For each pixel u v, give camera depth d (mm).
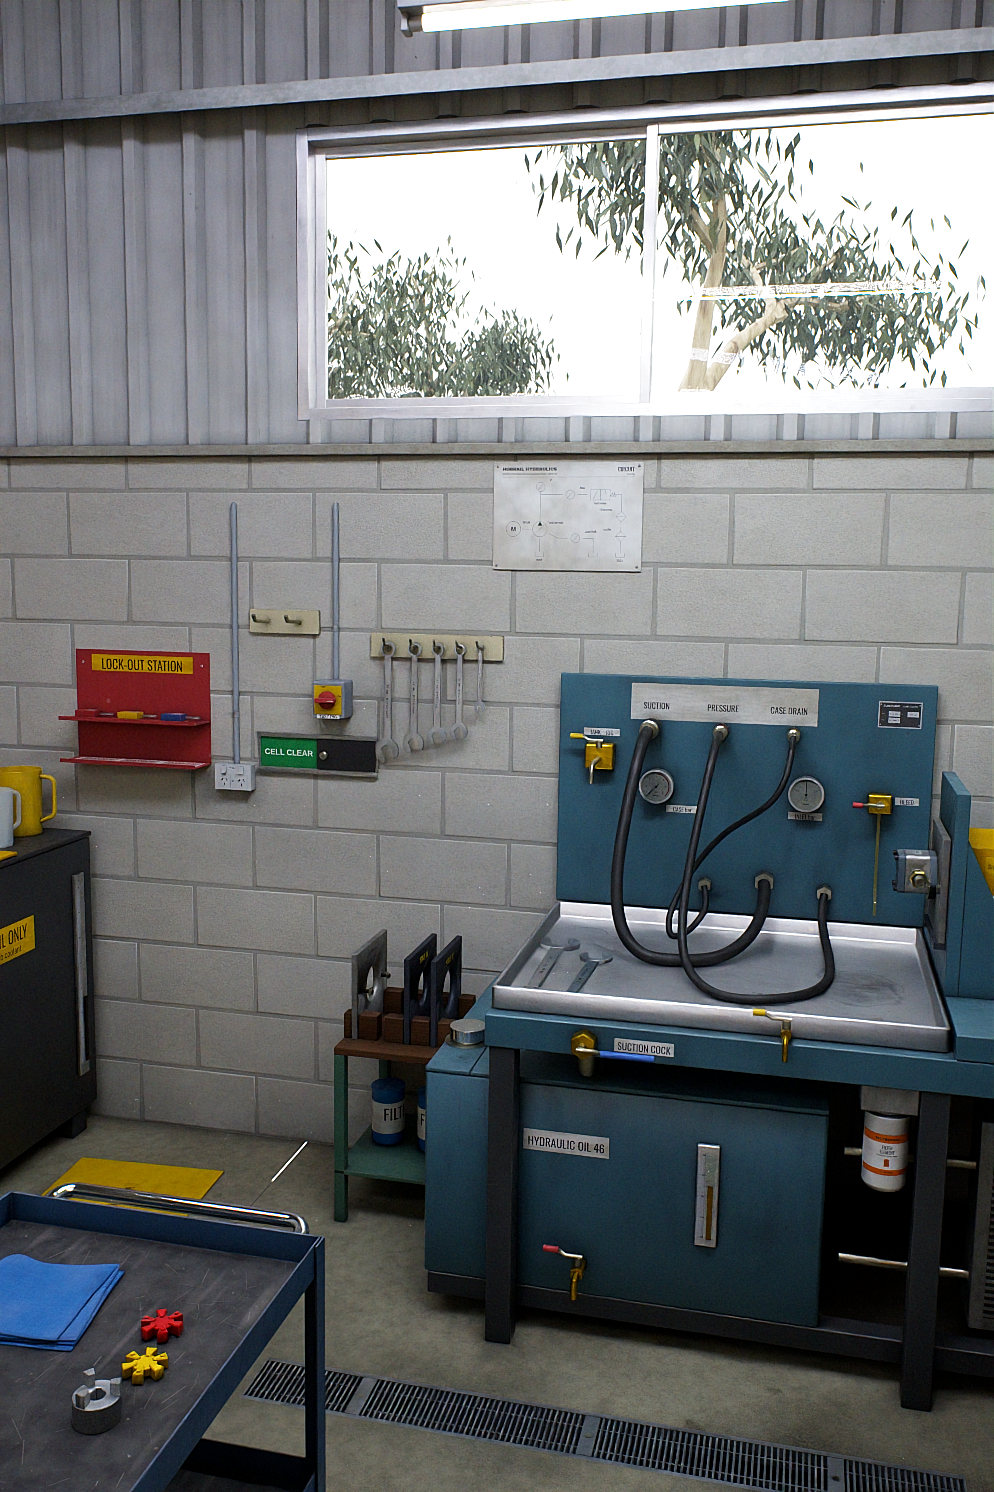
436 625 3667
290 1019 3946
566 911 3623
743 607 3457
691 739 3492
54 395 3861
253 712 3840
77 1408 1430
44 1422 1450
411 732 3683
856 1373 2876
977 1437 2669
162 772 3937
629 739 3533
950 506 3300
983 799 3376
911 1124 3444
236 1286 1728
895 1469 2575
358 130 3539
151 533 3841
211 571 3811
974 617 3321
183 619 3853
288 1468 1839
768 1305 2867
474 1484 2510
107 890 4037
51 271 3811
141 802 3968
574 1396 2781
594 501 3509
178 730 3898
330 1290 3173
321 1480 1817
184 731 3894
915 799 3372
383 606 3698
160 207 3704
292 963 3917
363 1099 3921
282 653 3791
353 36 3508
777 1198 2830
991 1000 2839
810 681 3400
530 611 3597
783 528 3404
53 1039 3831
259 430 3697
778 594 3431
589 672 3581
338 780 3803
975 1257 2793
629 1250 2929
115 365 3802
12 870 3591
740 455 3407
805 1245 2829
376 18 3463
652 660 3534
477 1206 3005
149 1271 1762
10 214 3792
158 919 4007
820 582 3400
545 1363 2895
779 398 3396
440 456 3599
